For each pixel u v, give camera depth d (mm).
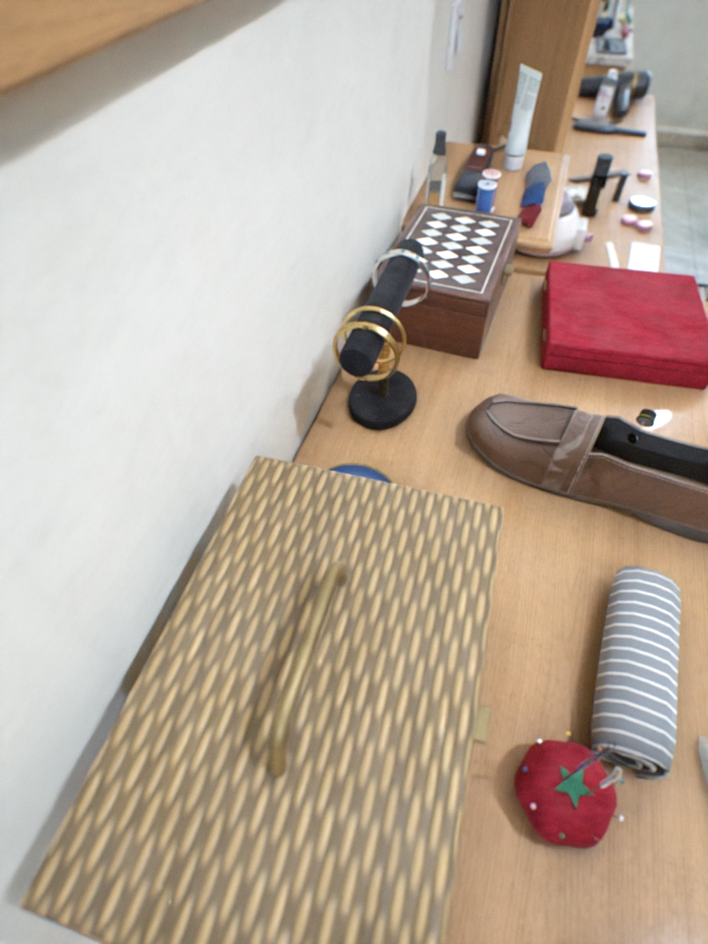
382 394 661
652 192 1516
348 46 515
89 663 344
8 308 231
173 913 261
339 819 284
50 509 281
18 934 338
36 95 221
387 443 634
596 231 1382
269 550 387
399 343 751
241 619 355
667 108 3475
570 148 1714
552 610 501
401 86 711
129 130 274
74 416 283
